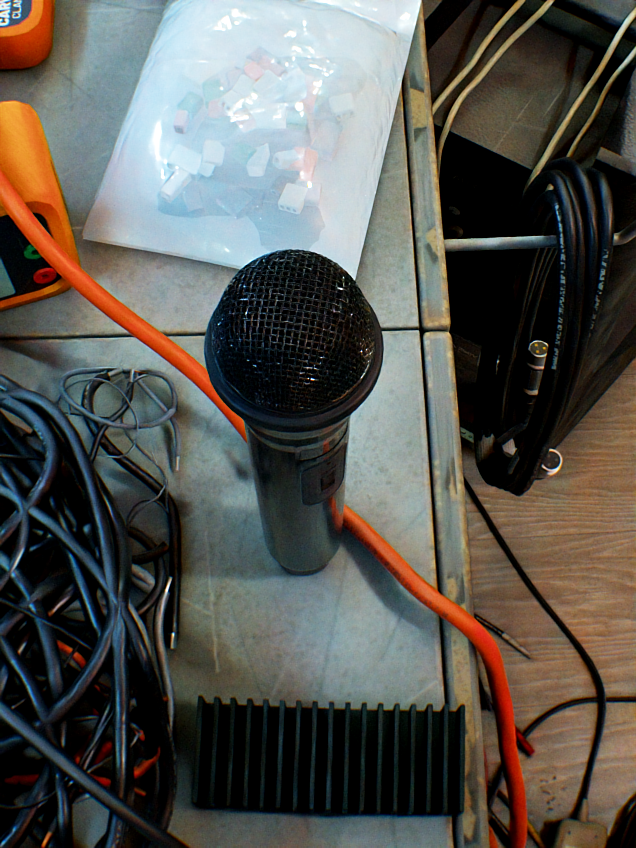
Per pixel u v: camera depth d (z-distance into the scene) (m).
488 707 1.303
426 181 0.682
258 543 0.586
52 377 0.622
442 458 0.609
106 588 0.488
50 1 0.707
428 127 0.699
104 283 0.647
